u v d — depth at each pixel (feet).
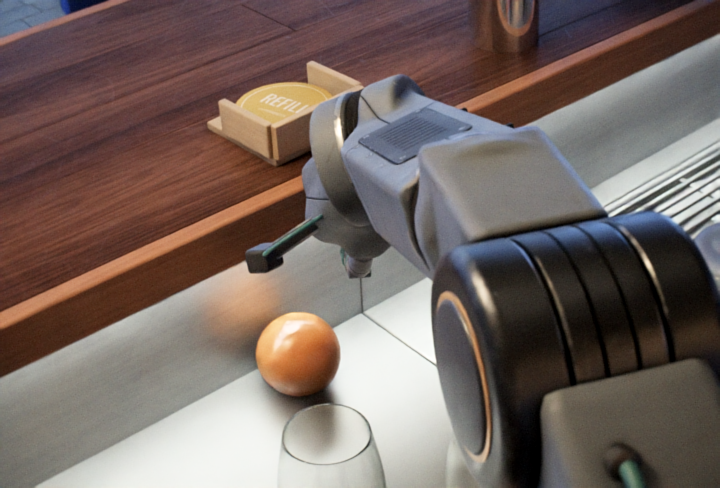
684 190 4.603
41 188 3.496
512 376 1.374
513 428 1.384
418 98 2.372
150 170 3.550
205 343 3.523
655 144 4.665
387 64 4.069
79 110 3.904
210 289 3.449
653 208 4.507
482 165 1.723
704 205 4.361
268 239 3.417
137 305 3.200
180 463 3.374
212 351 3.555
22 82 4.110
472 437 1.499
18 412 3.169
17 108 3.944
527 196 1.649
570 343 1.392
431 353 3.735
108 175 3.538
